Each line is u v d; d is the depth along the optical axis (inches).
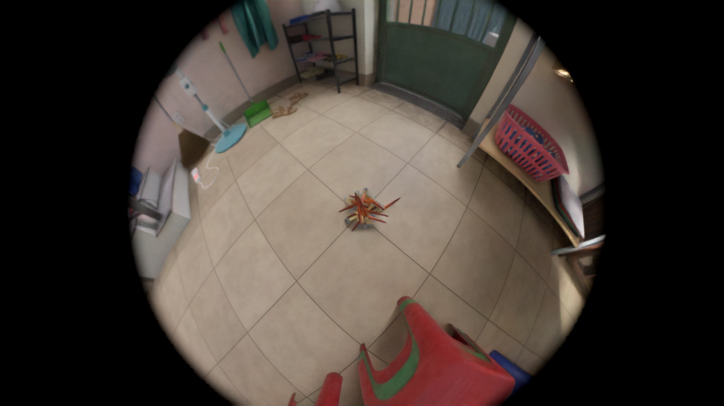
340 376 12.96
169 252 18.79
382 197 25.51
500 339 13.59
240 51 24.36
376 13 23.18
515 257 19.77
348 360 14.47
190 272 17.88
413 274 20.03
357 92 43.21
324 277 19.95
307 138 32.69
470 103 31.49
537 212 23.58
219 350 11.92
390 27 26.76
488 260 20.13
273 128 35.82
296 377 12.41
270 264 20.44
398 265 20.68
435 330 8.91
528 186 17.64
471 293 18.08
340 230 23.08
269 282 19.16
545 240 20.40
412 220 23.67
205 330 13.10
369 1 18.76
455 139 32.69
